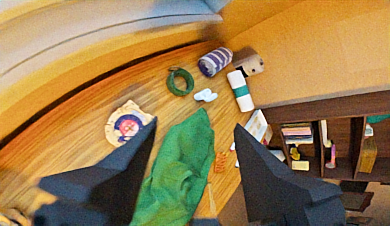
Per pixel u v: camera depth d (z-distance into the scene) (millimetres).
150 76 402
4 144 180
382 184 680
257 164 78
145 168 89
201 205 477
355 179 711
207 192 500
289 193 51
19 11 50
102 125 311
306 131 898
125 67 421
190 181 415
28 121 222
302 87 935
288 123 982
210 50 584
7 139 182
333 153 852
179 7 266
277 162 71
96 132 301
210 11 338
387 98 408
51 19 112
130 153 65
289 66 904
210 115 542
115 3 174
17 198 151
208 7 336
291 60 862
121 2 181
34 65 108
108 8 167
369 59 455
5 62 79
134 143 72
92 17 153
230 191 584
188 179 418
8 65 82
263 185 70
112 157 61
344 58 581
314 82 841
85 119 286
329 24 518
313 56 730
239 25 657
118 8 179
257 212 72
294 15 628
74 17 134
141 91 383
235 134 109
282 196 55
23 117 192
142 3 207
